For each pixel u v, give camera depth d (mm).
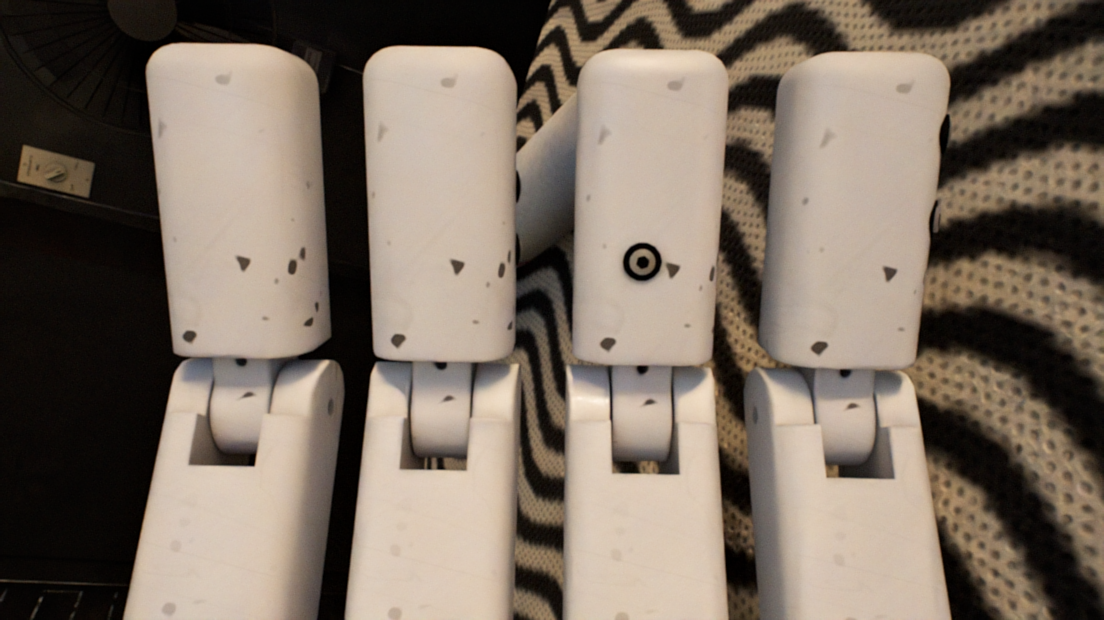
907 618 60
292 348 67
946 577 88
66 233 1412
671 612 61
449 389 69
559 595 171
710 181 63
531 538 191
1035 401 83
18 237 1387
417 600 61
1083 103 85
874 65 61
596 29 227
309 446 68
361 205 1529
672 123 61
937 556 63
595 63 62
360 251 1561
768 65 142
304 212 67
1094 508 75
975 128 98
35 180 1304
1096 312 79
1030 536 80
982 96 98
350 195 1514
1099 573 74
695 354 66
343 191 1506
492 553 63
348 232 1538
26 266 1409
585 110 63
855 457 69
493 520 64
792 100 64
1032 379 84
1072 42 88
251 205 63
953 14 105
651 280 64
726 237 142
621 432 68
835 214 63
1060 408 80
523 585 189
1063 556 77
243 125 62
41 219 1390
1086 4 88
